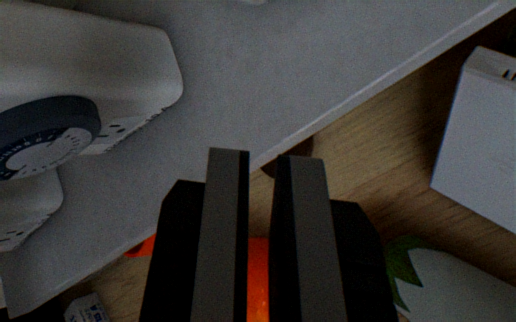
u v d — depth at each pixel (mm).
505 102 285
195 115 235
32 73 173
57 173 318
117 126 238
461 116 312
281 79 203
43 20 186
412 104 385
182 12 243
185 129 240
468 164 325
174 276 67
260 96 210
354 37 181
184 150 240
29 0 288
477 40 355
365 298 61
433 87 374
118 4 278
